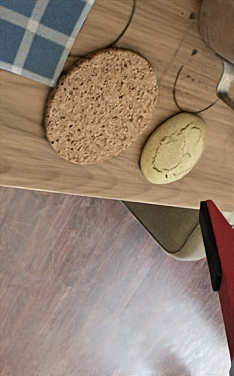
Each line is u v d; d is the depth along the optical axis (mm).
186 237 1125
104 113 393
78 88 366
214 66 436
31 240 1744
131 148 443
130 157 449
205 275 2571
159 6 368
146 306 2442
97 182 446
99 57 360
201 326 2942
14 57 330
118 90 387
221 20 368
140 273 2232
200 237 1121
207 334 3068
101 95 381
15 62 333
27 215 1663
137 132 425
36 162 397
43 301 1987
